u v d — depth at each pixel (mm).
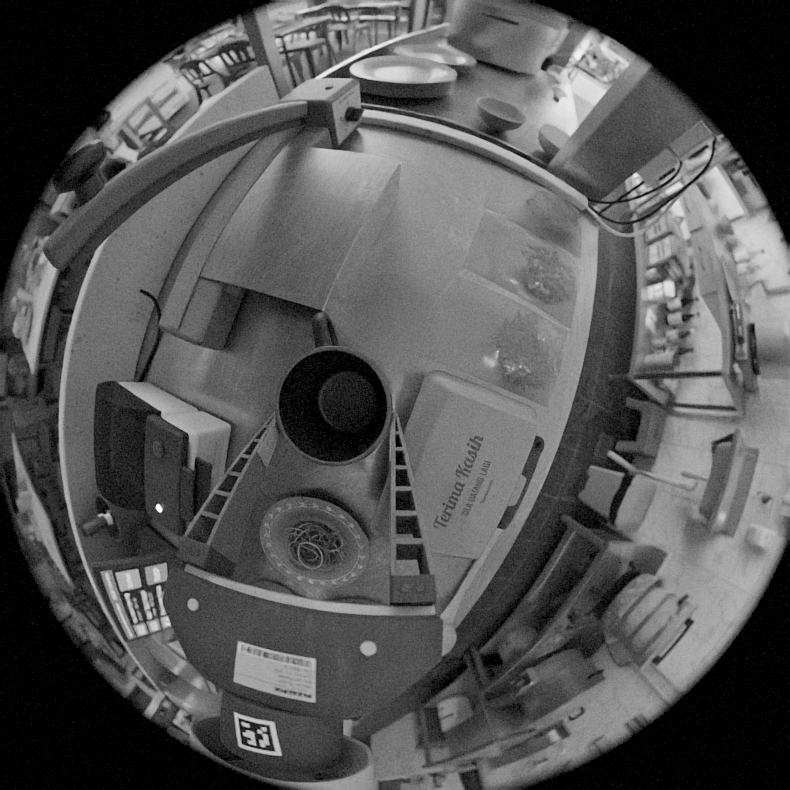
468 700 971
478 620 1183
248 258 191
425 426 202
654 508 912
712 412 685
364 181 197
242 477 123
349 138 252
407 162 259
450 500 192
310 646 54
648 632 334
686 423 870
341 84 151
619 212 1205
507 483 196
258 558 257
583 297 279
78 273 865
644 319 1003
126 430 155
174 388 245
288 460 259
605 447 1208
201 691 187
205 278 191
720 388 646
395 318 263
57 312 504
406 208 261
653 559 735
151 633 143
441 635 66
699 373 570
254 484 136
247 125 115
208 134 88
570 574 1032
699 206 412
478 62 309
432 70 254
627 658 450
